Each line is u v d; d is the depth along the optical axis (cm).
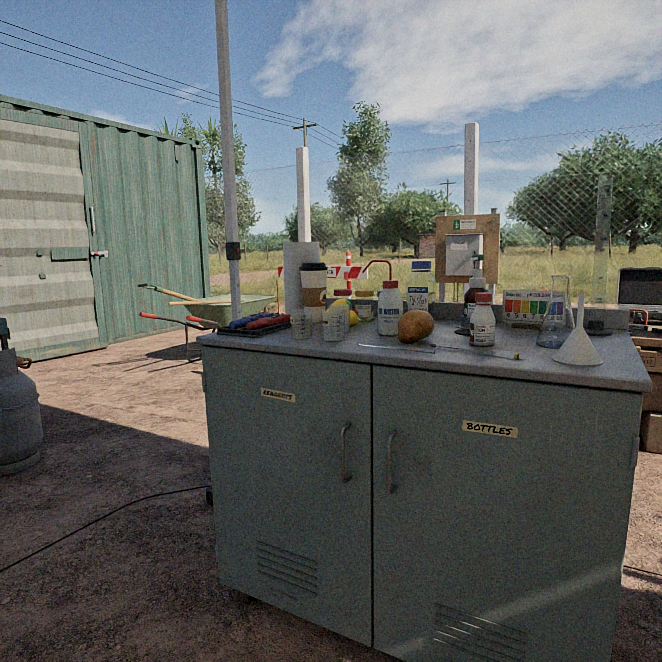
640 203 2798.4
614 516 75.4
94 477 204.2
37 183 411.3
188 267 603.1
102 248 488.9
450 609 92.9
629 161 2877.8
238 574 122.7
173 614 125.2
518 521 83.5
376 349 96.0
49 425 267.4
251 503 115.9
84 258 455.9
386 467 91.2
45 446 237.9
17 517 172.7
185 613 125.6
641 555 143.5
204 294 628.3
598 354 87.0
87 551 152.6
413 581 96.5
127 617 124.2
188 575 140.8
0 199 391.3
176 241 578.1
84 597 131.6
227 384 113.2
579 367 78.3
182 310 594.4
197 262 612.3
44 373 385.8
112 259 504.4
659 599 124.8
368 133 3740.6
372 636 104.9
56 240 429.3
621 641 111.9
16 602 129.3
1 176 387.3
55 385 349.6
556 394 76.9
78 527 166.3
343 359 95.4
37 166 412.1
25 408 207.9
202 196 610.4
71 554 151.0
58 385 349.5
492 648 90.0
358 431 97.1
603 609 78.5
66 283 440.3
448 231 425.3
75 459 222.4
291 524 110.5
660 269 258.6
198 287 616.6
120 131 501.5
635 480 189.9
